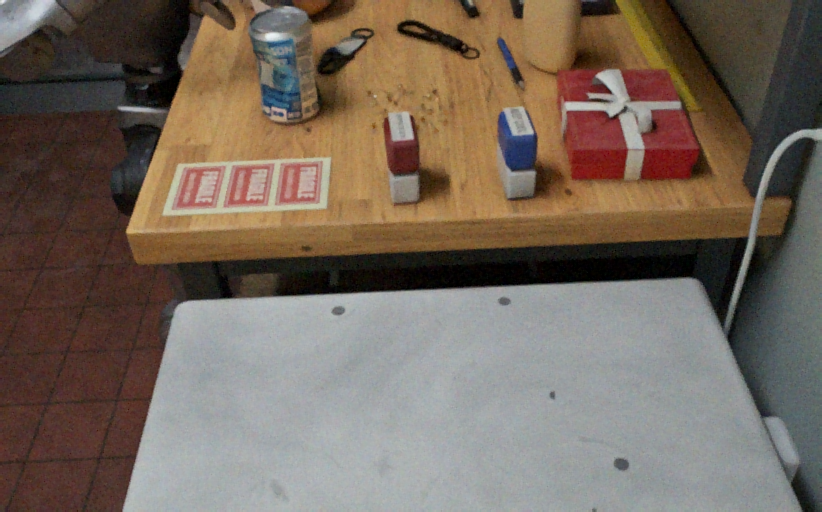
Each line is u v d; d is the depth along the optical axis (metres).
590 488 0.638
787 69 0.735
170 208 0.837
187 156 0.910
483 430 0.682
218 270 0.895
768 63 0.890
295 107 0.938
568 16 0.964
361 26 1.141
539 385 0.716
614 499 0.630
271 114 0.949
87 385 1.854
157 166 0.897
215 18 0.997
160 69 1.234
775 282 0.897
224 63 1.071
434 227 0.823
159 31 1.168
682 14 1.151
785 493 0.630
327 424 0.691
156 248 0.827
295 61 0.906
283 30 0.890
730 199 0.824
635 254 0.902
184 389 0.724
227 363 0.746
